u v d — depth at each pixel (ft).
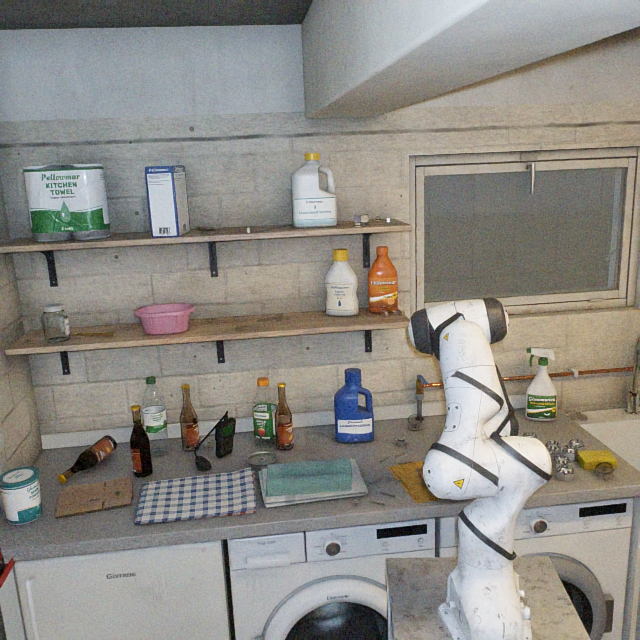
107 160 6.794
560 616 4.363
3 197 6.728
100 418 7.442
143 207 6.951
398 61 2.998
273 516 5.796
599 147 7.410
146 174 6.180
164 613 5.881
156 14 6.012
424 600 4.575
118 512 5.971
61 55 6.507
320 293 7.412
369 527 6.028
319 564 6.070
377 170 7.163
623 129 7.395
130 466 6.879
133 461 6.588
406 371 7.768
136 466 6.584
